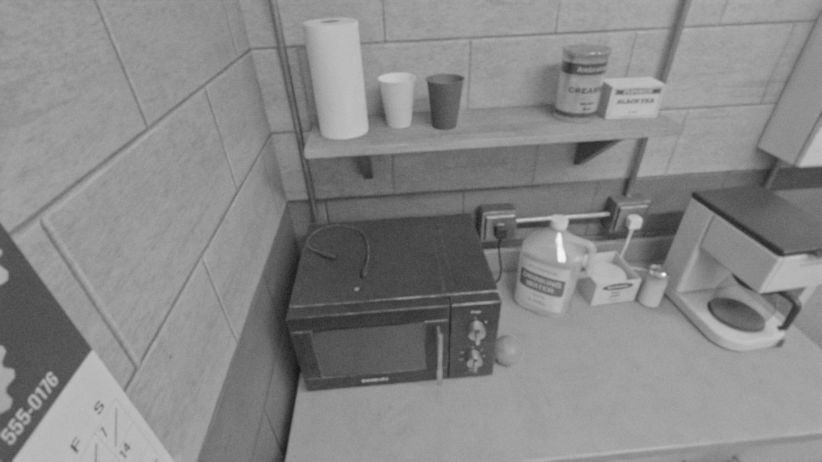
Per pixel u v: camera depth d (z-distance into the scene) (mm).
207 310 627
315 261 993
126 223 451
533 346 1090
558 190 1212
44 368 333
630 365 1031
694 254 1102
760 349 1058
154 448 470
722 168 1214
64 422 349
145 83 506
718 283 1178
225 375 675
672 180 1224
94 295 395
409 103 919
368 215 1208
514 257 1314
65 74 379
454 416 934
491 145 885
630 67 1023
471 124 953
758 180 1249
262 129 975
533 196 1217
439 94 874
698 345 1075
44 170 348
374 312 850
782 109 1092
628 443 870
